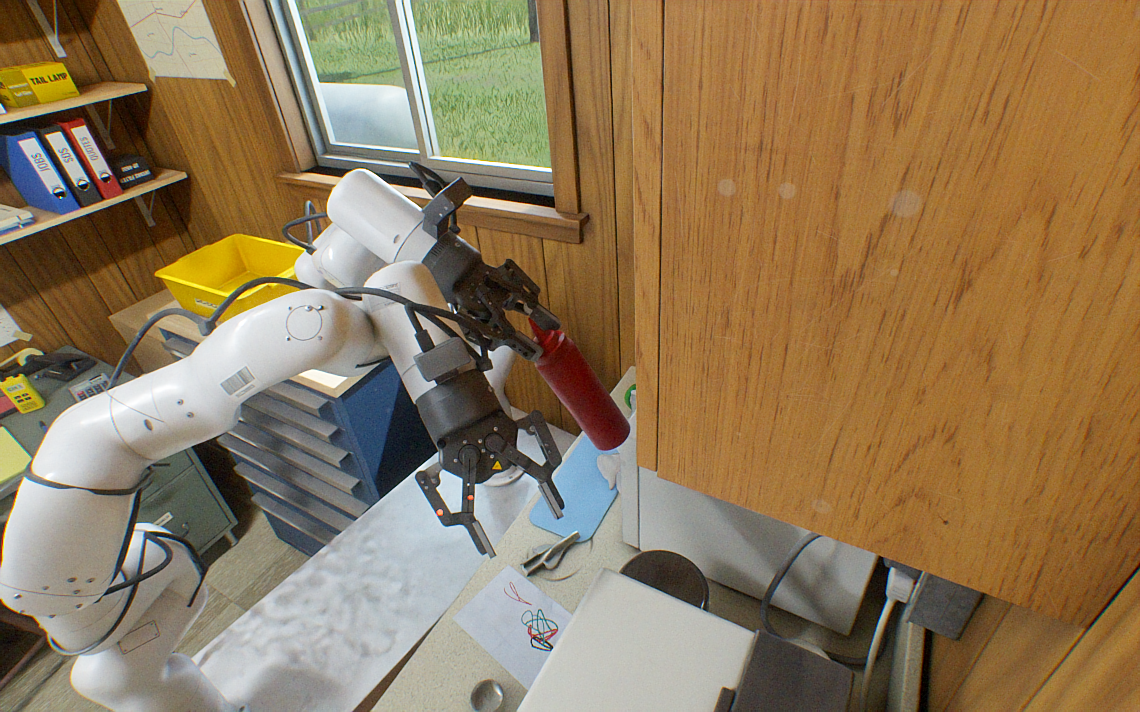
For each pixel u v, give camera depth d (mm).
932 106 269
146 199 2219
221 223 2206
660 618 582
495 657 882
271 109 1688
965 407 336
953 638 642
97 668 758
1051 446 324
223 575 2131
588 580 973
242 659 1069
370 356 606
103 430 559
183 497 1984
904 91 271
